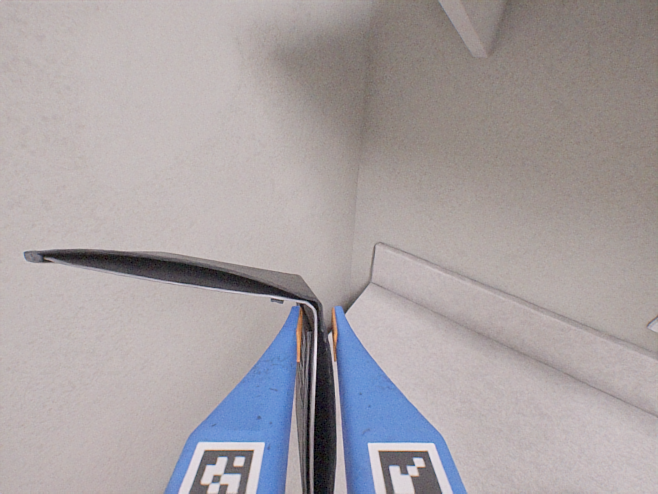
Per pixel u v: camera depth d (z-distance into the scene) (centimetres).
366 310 60.5
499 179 41.6
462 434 44.3
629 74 29.8
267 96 31.1
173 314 32.0
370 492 6.3
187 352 36.0
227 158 30.0
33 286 20.9
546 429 44.6
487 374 50.6
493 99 37.1
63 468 28.4
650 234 35.6
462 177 44.3
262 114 31.5
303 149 39.1
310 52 33.6
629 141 32.3
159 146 24.2
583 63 31.1
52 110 18.3
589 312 44.5
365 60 42.8
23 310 21.0
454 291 54.2
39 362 23.1
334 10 34.2
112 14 18.9
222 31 24.8
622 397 46.8
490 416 46.0
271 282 11.7
